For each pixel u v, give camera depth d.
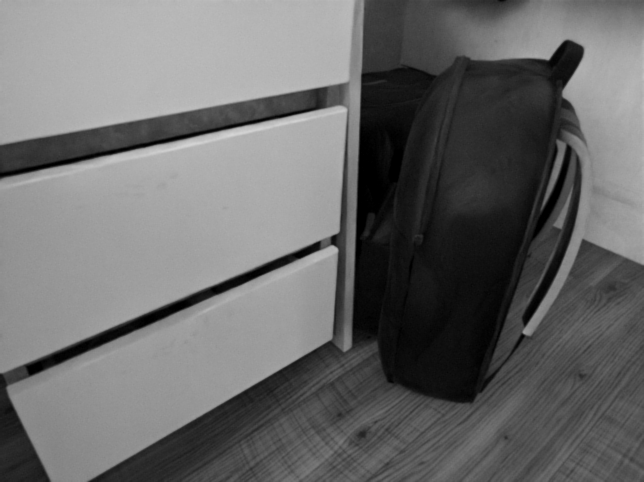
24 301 0.386
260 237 0.529
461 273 0.573
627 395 0.739
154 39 0.363
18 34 0.307
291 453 0.635
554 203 0.717
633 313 0.910
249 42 0.416
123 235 0.418
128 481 0.594
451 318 0.615
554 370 0.778
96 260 0.412
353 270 0.705
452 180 0.534
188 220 0.456
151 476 0.601
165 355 0.514
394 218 0.628
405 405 0.708
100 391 0.478
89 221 0.392
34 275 0.382
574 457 0.645
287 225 0.549
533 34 1.092
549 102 0.506
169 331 0.502
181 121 0.445
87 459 0.506
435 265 0.580
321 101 0.537
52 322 0.411
